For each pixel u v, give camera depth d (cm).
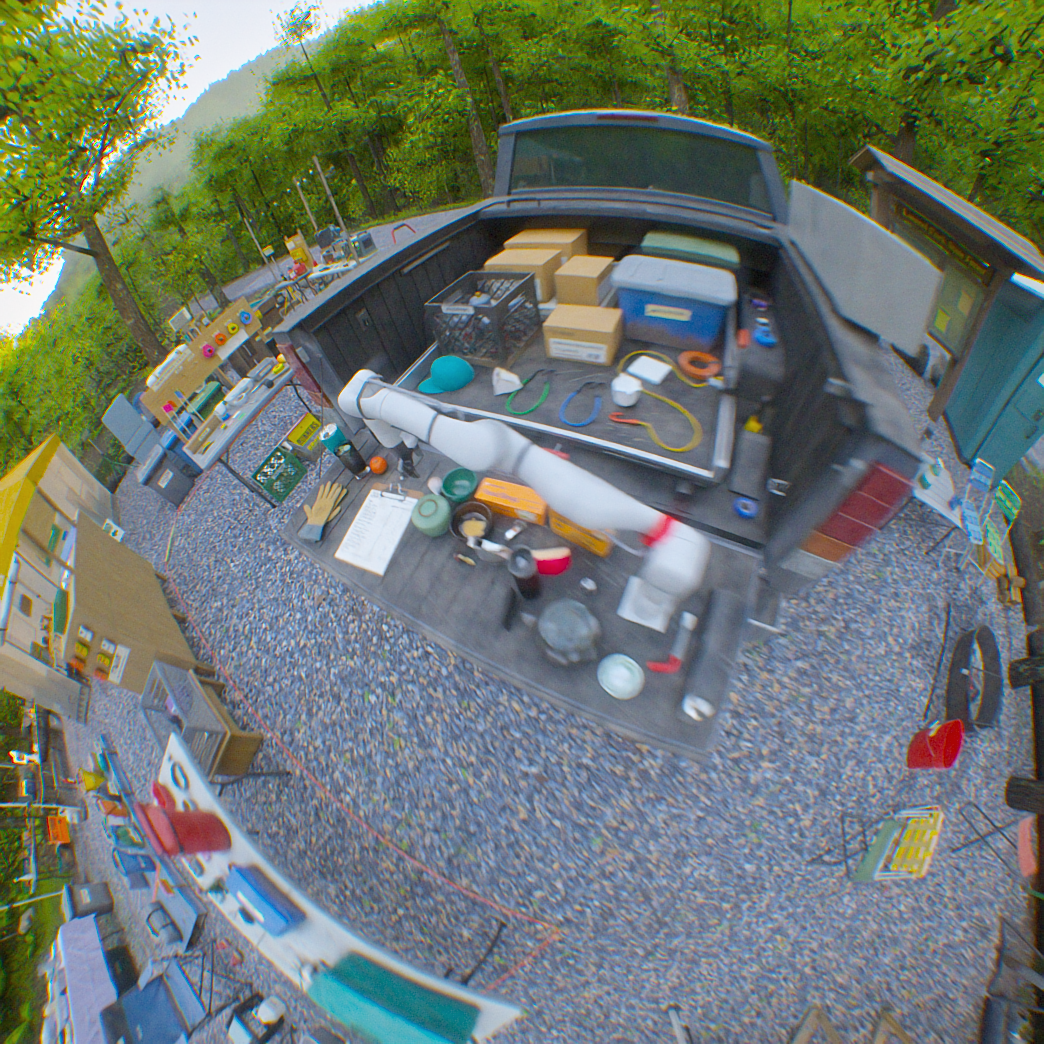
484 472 115.7
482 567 97.1
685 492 91.4
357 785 131.4
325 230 379.9
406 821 119.4
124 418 235.3
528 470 63.4
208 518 263.7
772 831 78.5
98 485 317.6
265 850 103.7
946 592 92.9
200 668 163.4
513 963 59.4
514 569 74.4
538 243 139.1
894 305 33.6
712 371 107.0
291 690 164.1
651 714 67.7
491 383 126.6
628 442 99.4
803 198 56.5
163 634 150.6
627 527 59.5
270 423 323.2
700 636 74.7
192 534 257.2
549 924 76.8
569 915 79.6
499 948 68.5
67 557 102.0
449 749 137.5
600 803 113.4
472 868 102.4
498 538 101.2
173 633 164.1
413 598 95.3
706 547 86.7
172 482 275.1
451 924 81.0
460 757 135.6
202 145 660.3
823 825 64.7
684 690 68.8
